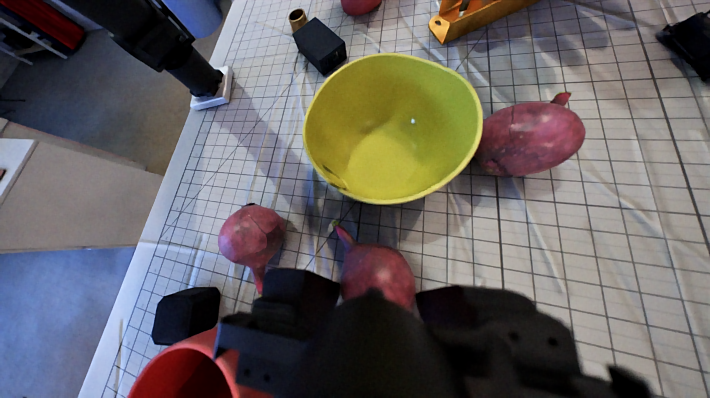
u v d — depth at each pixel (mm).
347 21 314
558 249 169
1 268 1864
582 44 212
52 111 2532
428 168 195
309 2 353
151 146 1815
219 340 89
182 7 1836
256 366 87
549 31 226
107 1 161
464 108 154
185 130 339
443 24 263
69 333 1438
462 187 202
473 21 236
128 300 267
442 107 179
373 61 180
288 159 267
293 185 253
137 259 284
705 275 144
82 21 2835
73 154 1057
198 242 265
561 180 182
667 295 146
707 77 173
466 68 239
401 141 225
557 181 183
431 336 58
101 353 254
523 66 222
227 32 392
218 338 89
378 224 212
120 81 2306
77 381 1307
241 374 88
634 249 157
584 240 166
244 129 304
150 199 1442
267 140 286
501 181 194
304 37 288
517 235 179
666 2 203
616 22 210
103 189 1187
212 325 219
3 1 2258
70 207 1065
